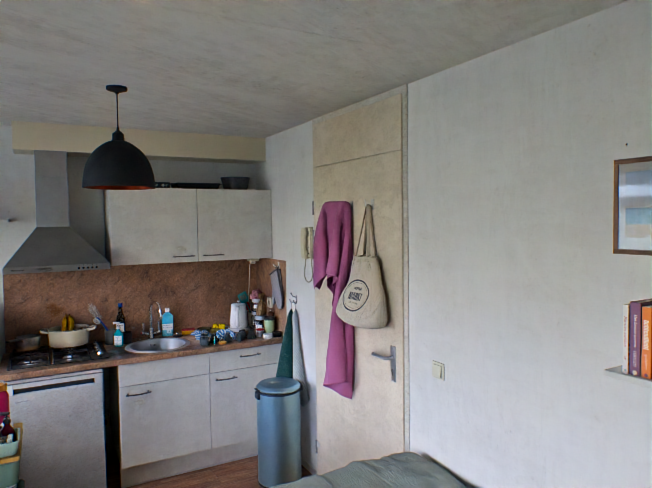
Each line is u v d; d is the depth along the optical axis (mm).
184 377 3629
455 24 1815
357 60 2210
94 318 3783
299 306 3771
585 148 1776
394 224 2706
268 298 4207
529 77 1967
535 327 1979
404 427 2700
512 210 2057
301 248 3575
